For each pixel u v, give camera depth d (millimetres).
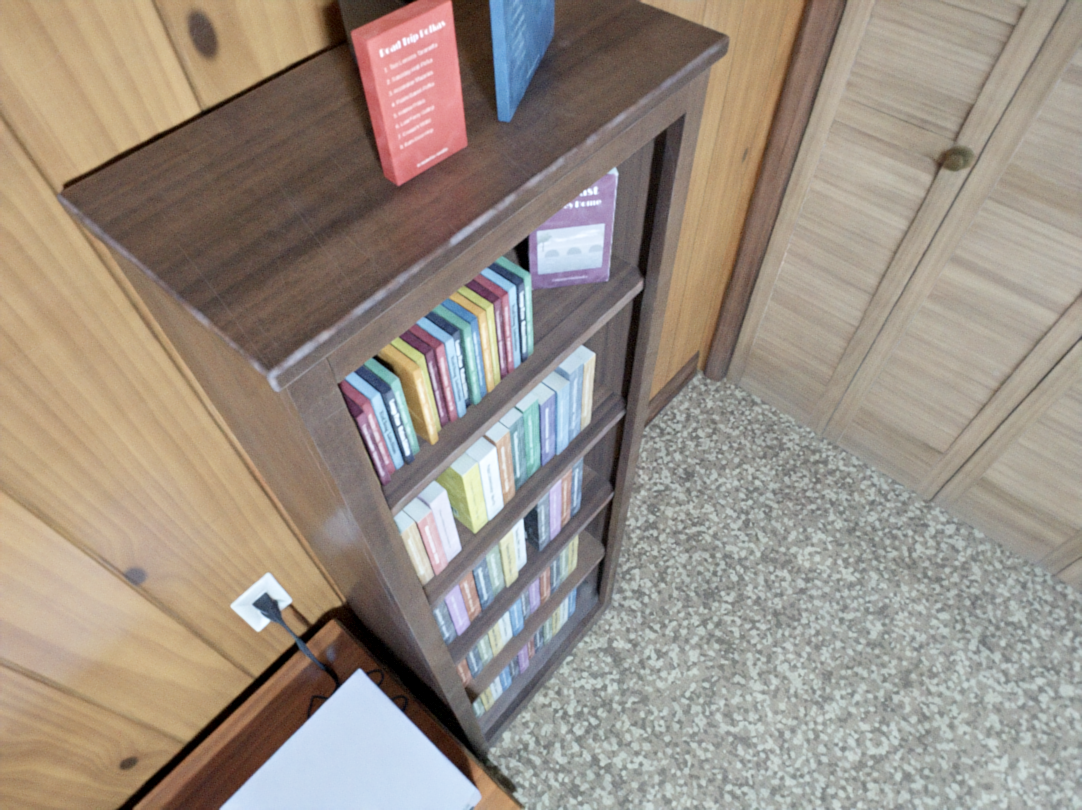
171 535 881
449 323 688
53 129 541
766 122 1596
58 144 549
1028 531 1855
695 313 2030
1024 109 1254
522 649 1573
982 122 1313
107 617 874
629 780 1648
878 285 1689
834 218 1655
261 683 1263
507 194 526
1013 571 1919
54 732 914
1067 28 1143
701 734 1702
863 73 1404
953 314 1605
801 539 1982
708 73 674
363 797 1018
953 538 1976
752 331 2069
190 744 1191
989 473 1823
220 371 597
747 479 2093
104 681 935
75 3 508
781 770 1655
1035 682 1755
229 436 864
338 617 1353
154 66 571
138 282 588
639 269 901
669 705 1740
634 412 1104
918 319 1674
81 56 529
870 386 1901
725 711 1730
